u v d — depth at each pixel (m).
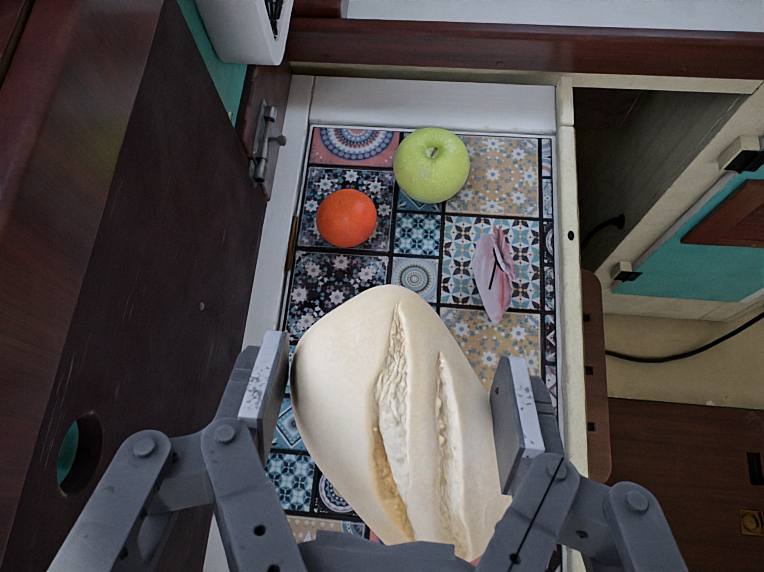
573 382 0.497
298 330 0.541
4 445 0.210
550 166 0.592
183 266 0.379
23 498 0.233
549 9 0.622
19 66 0.226
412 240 0.569
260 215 0.556
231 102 0.476
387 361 0.163
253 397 0.152
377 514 0.171
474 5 0.629
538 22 0.616
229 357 0.490
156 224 0.335
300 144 0.616
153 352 0.343
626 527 0.129
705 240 0.930
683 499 1.244
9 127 0.215
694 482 1.255
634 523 0.130
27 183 0.213
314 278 0.560
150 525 0.140
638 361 1.344
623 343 1.373
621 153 1.058
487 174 0.592
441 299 0.546
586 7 0.620
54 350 0.236
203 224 0.409
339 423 0.166
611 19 0.613
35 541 0.243
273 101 0.574
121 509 0.123
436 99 0.629
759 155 0.712
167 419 0.370
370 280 0.556
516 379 0.166
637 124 0.989
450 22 0.579
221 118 0.430
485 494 0.169
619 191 1.055
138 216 0.313
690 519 1.229
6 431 0.211
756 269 1.039
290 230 0.580
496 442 0.171
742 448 1.275
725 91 0.647
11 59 0.232
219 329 0.459
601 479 0.754
